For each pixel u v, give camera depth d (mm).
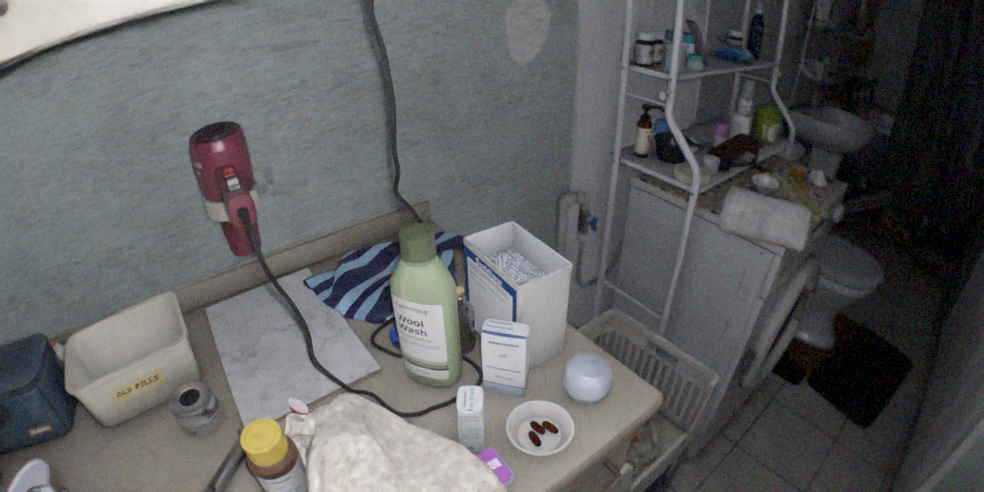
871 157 2525
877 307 1979
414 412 551
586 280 1469
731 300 1086
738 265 1039
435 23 794
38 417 421
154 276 657
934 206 2124
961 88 1783
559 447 497
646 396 574
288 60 665
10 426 390
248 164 599
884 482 1177
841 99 2641
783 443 1398
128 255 615
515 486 472
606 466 597
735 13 1381
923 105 2026
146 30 507
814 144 2025
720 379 1184
